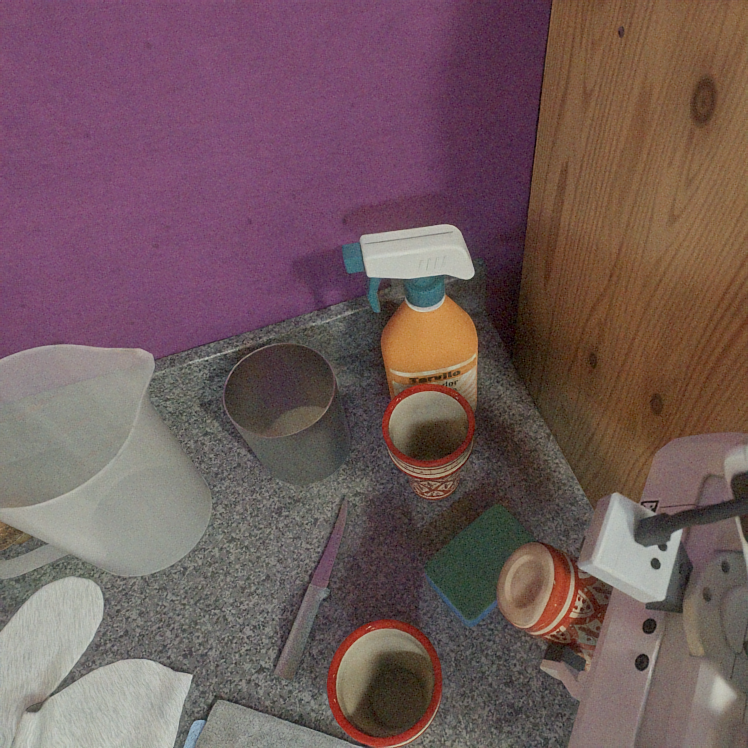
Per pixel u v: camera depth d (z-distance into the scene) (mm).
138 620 626
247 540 657
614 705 334
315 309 706
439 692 475
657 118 442
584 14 487
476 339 606
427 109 561
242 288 647
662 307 507
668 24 408
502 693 581
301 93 513
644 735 317
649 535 292
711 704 300
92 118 479
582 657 398
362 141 563
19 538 658
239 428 593
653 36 423
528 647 597
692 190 430
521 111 598
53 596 639
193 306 644
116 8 435
